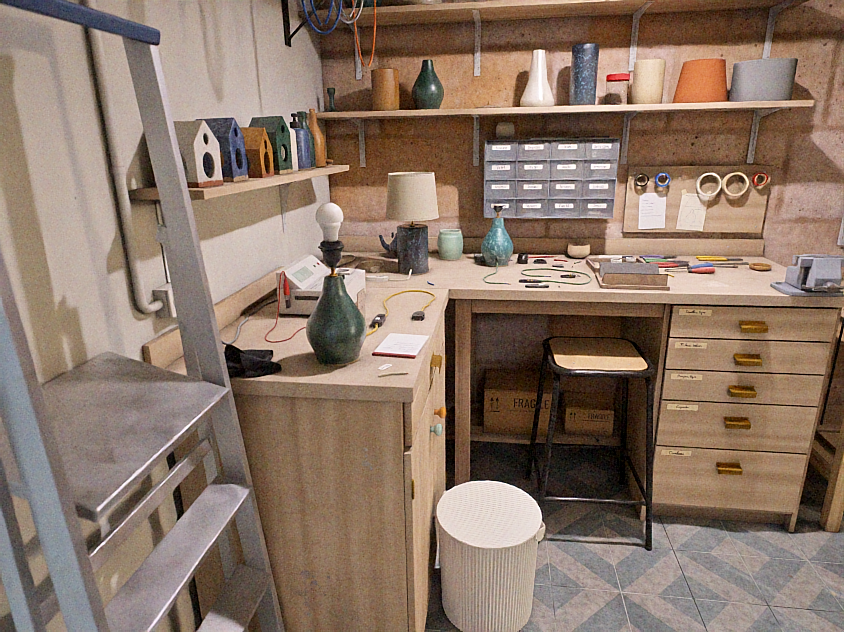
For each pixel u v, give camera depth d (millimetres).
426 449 1484
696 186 2244
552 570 1855
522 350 2604
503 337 2597
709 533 2014
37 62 922
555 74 2240
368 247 2540
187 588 1419
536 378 2456
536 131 2317
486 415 2399
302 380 1186
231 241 1604
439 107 2214
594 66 2052
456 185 2426
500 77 2274
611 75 2078
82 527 1050
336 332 1212
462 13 2067
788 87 1954
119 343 1140
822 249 2290
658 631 1620
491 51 2250
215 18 1484
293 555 1344
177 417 953
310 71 2223
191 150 1154
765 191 2235
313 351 1349
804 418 1867
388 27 2278
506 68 2260
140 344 1207
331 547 1320
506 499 1691
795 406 1861
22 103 895
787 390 1847
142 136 1195
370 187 2481
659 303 1851
